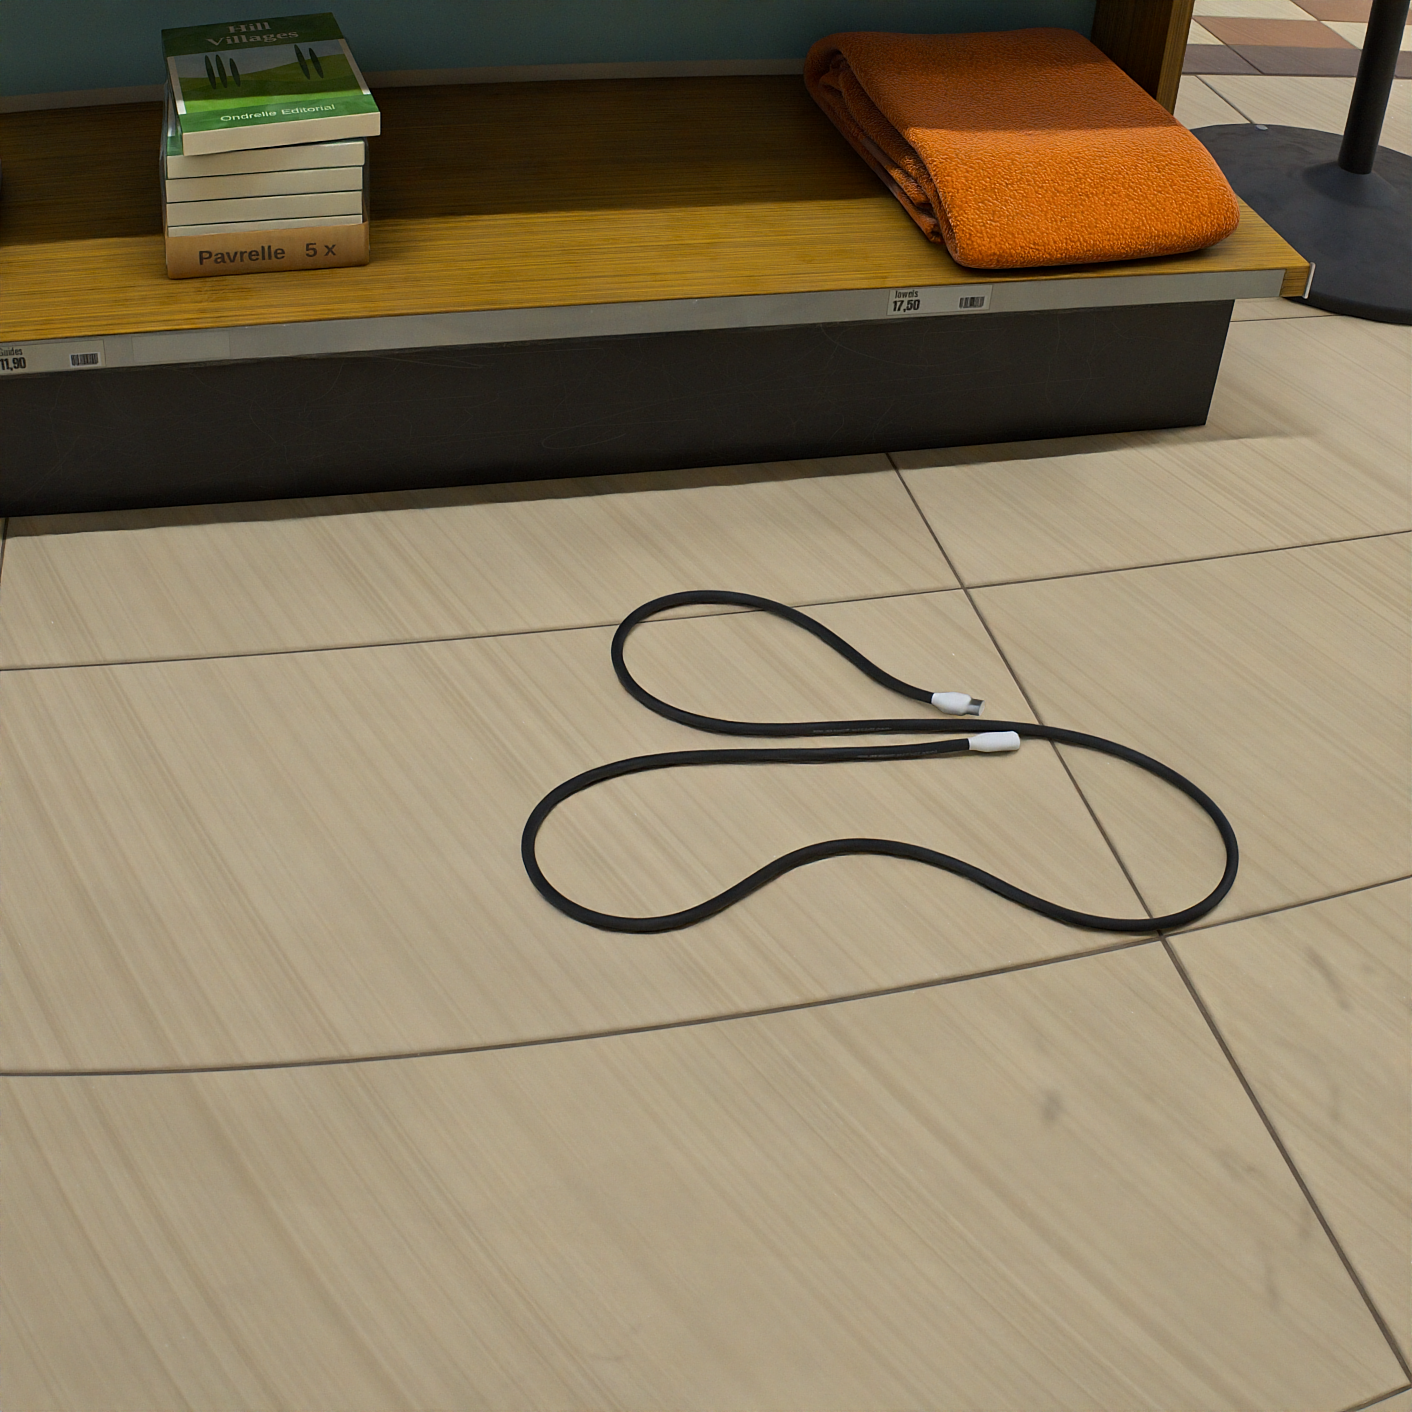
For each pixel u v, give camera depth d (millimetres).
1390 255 1595
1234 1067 821
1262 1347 670
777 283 1136
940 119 1252
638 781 962
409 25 1333
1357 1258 713
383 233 1143
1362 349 1489
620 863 907
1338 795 1001
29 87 1257
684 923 870
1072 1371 658
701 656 1061
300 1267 661
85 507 1104
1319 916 914
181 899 839
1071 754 1017
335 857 883
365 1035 784
